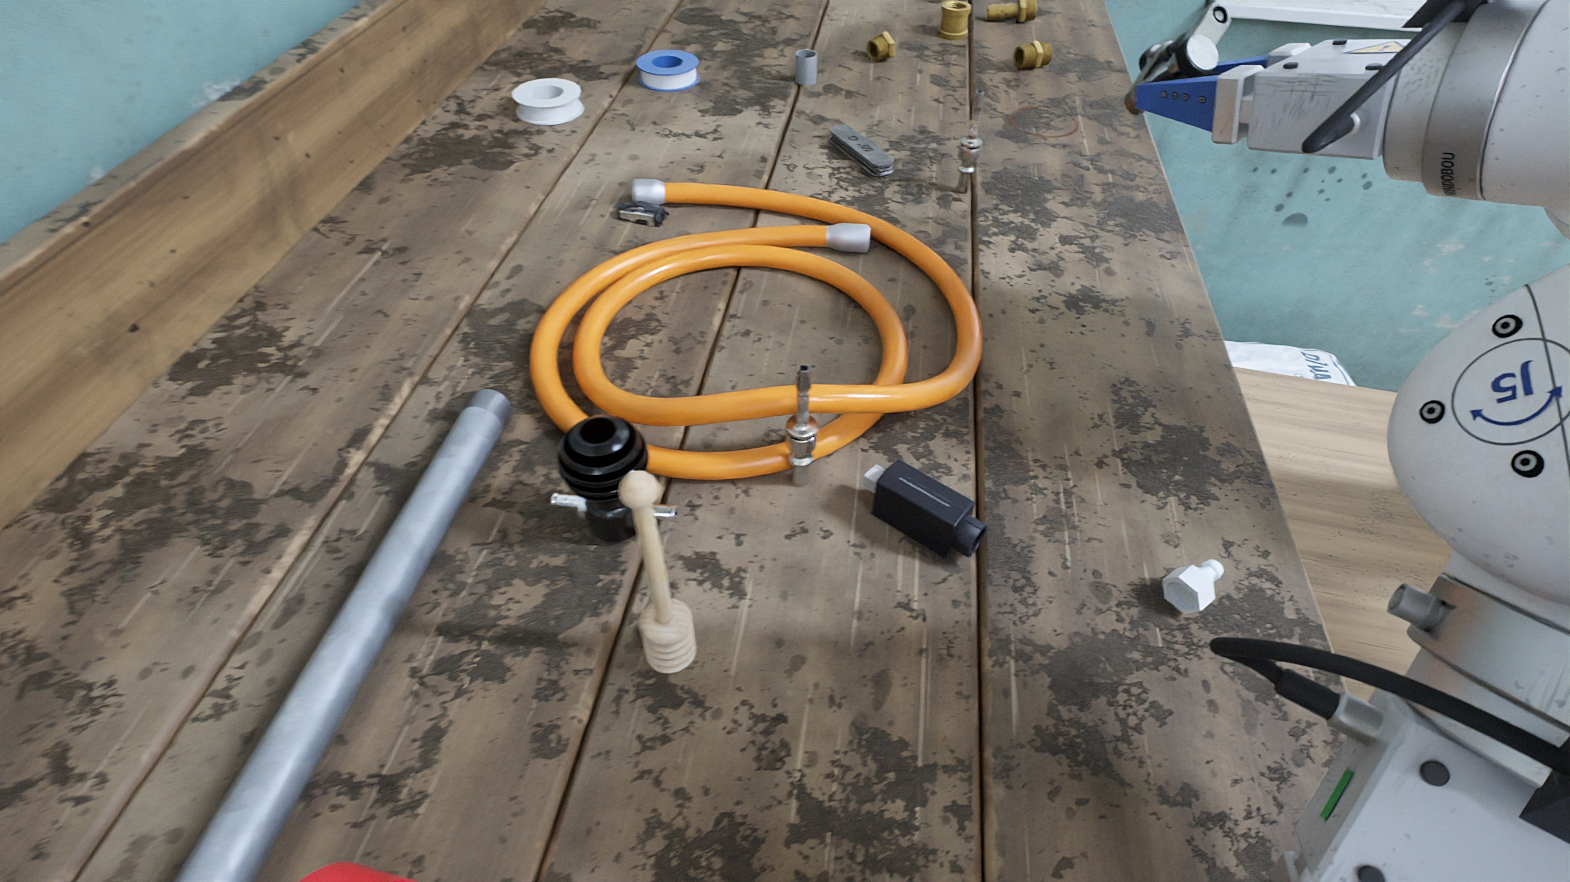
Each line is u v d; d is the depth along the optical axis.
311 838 0.288
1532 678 0.195
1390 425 0.204
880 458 0.423
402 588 0.343
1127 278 0.543
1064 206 0.605
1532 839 0.206
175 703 0.320
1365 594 0.534
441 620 0.349
